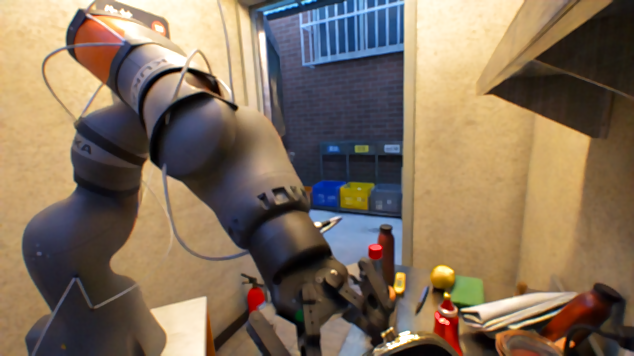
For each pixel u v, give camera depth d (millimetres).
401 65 3645
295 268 263
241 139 299
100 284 611
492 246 1309
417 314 740
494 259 1317
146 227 1247
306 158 4606
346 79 4020
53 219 565
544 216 941
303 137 4548
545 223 927
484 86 468
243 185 282
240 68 1730
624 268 493
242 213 274
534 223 1052
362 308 251
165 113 282
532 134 1150
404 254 1510
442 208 1377
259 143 311
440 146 1322
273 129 349
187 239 1444
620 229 512
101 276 611
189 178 289
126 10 1130
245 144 301
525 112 1146
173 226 274
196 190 316
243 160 295
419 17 1248
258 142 310
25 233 558
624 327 379
